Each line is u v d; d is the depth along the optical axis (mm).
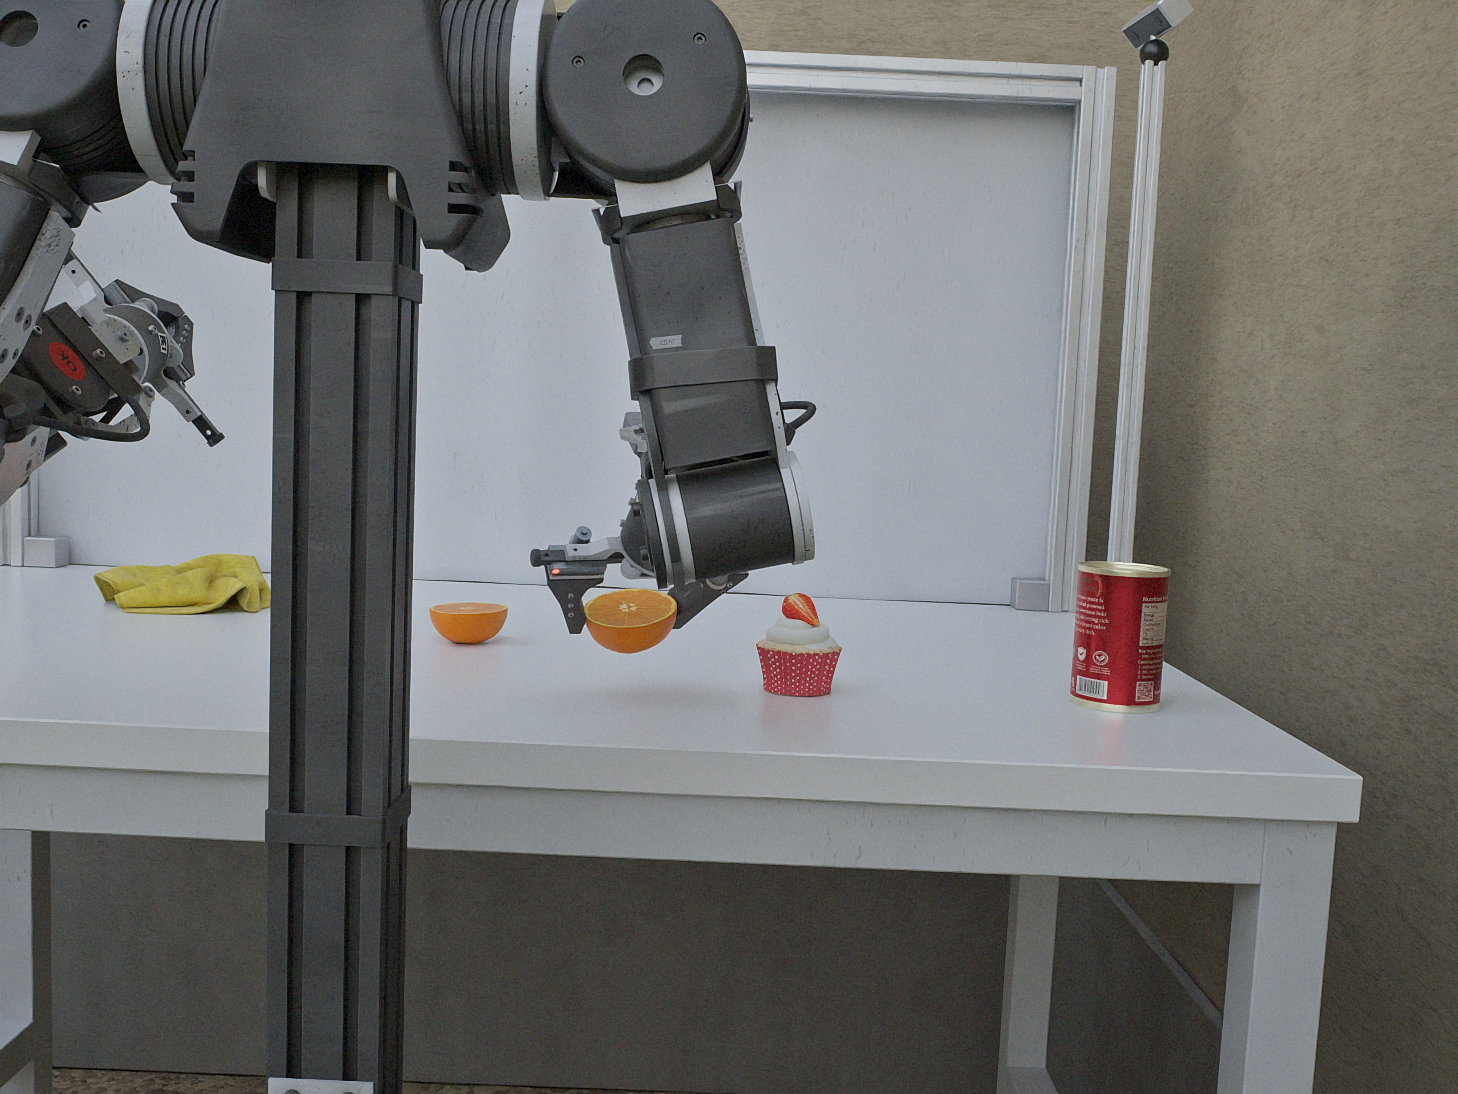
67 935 2009
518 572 1706
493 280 1678
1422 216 1188
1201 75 1754
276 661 713
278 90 662
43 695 989
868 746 946
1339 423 1331
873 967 2028
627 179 675
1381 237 1261
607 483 1707
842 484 1693
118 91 668
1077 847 934
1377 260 1267
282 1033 732
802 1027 2035
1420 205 1193
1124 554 1367
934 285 1676
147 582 1433
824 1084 2044
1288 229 1468
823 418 1687
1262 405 1519
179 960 2014
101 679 1051
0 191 668
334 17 659
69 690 1009
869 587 1703
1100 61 1929
